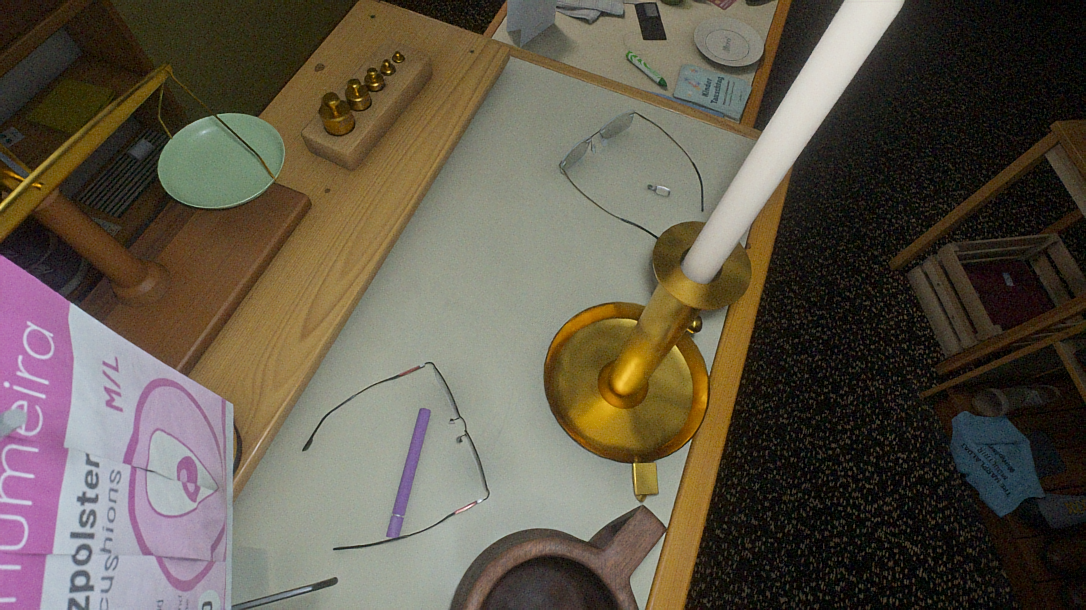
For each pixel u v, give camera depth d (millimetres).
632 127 722
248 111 2142
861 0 186
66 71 1450
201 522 215
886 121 2488
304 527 491
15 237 1494
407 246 622
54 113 1376
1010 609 1645
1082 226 2302
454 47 715
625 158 699
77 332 169
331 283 558
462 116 666
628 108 736
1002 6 2914
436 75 692
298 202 576
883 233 2216
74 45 1455
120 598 161
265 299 546
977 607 1641
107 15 1295
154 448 190
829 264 2133
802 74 219
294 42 2241
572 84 748
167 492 193
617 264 631
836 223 2221
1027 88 2649
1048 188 2381
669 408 558
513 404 552
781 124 236
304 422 530
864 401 1899
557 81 749
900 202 2291
